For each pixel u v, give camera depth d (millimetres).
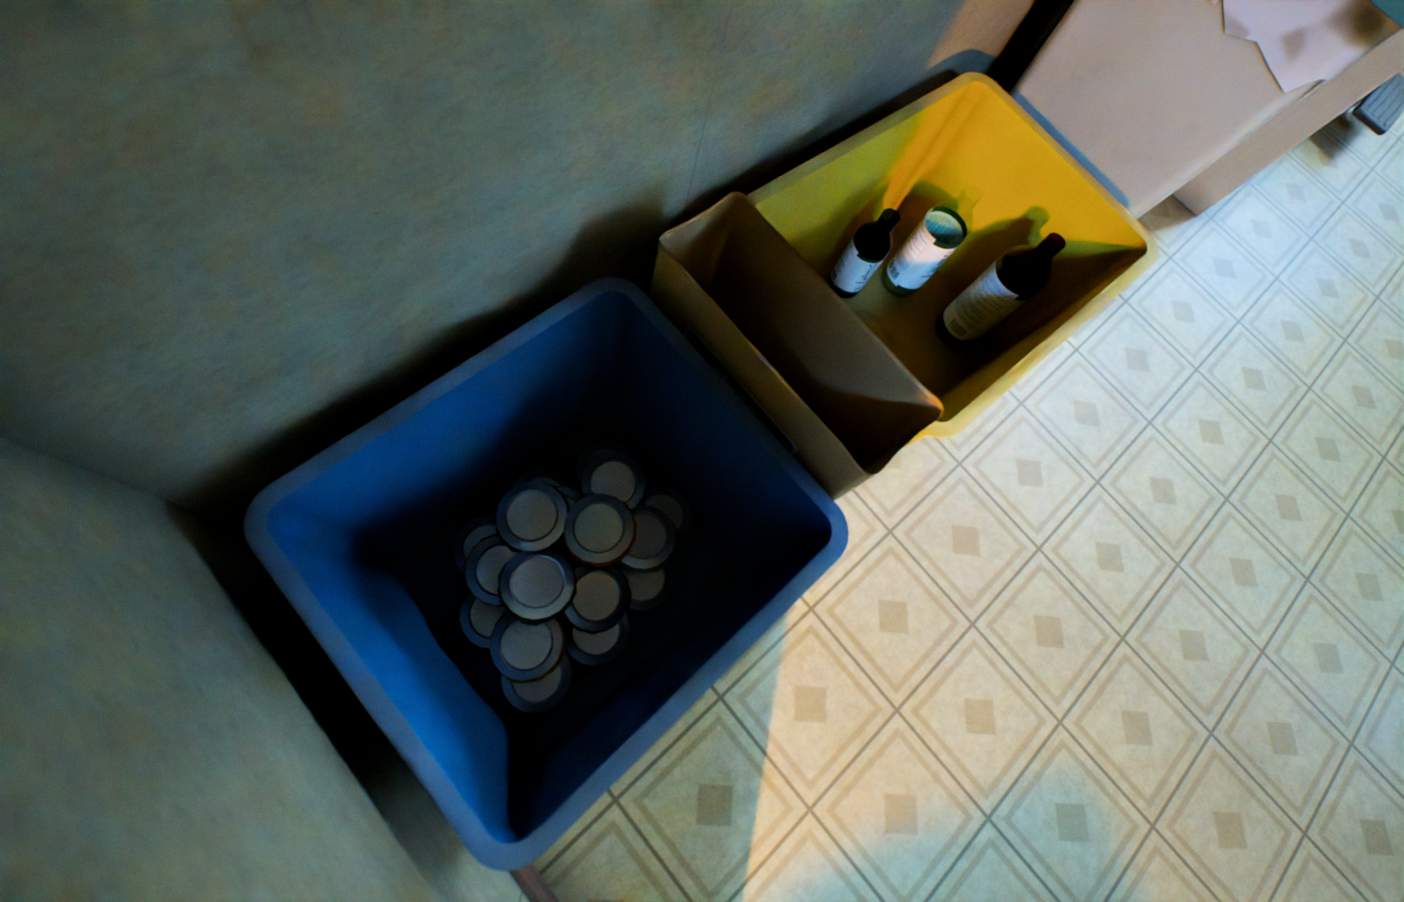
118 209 269
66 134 236
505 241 473
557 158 438
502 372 519
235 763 307
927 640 752
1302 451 952
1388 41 809
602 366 657
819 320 567
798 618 733
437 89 329
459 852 483
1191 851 722
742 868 638
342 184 336
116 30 222
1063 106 789
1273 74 621
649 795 645
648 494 717
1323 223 1142
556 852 615
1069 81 767
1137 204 788
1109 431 902
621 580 649
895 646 742
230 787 291
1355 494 942
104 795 225
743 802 658
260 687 381
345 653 412
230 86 261
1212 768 760
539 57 358
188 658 333
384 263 404
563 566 609
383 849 380
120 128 246
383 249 394
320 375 450
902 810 683
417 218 393
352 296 408
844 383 595
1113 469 881
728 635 472
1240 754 772
